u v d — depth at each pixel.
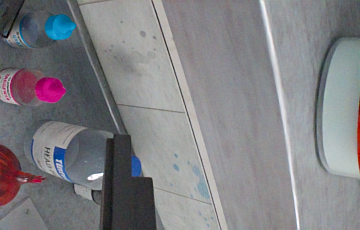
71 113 0.596
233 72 0.116
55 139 0.492
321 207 0.151
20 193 0.543
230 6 0.105
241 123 0.123
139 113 0.544
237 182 0.138
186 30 0.120
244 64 0.111
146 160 0.590
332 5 0.147
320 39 0.138
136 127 0.565
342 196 0.172
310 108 0.134
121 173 0.105
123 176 0.104
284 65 0.117
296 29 0.122
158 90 0.493
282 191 0.125
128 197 0.098
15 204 0.539
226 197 0.146
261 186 0.130
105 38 0.514
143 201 0.107
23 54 0.537
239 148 0.129
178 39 0.124
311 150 0.137
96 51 0.541
